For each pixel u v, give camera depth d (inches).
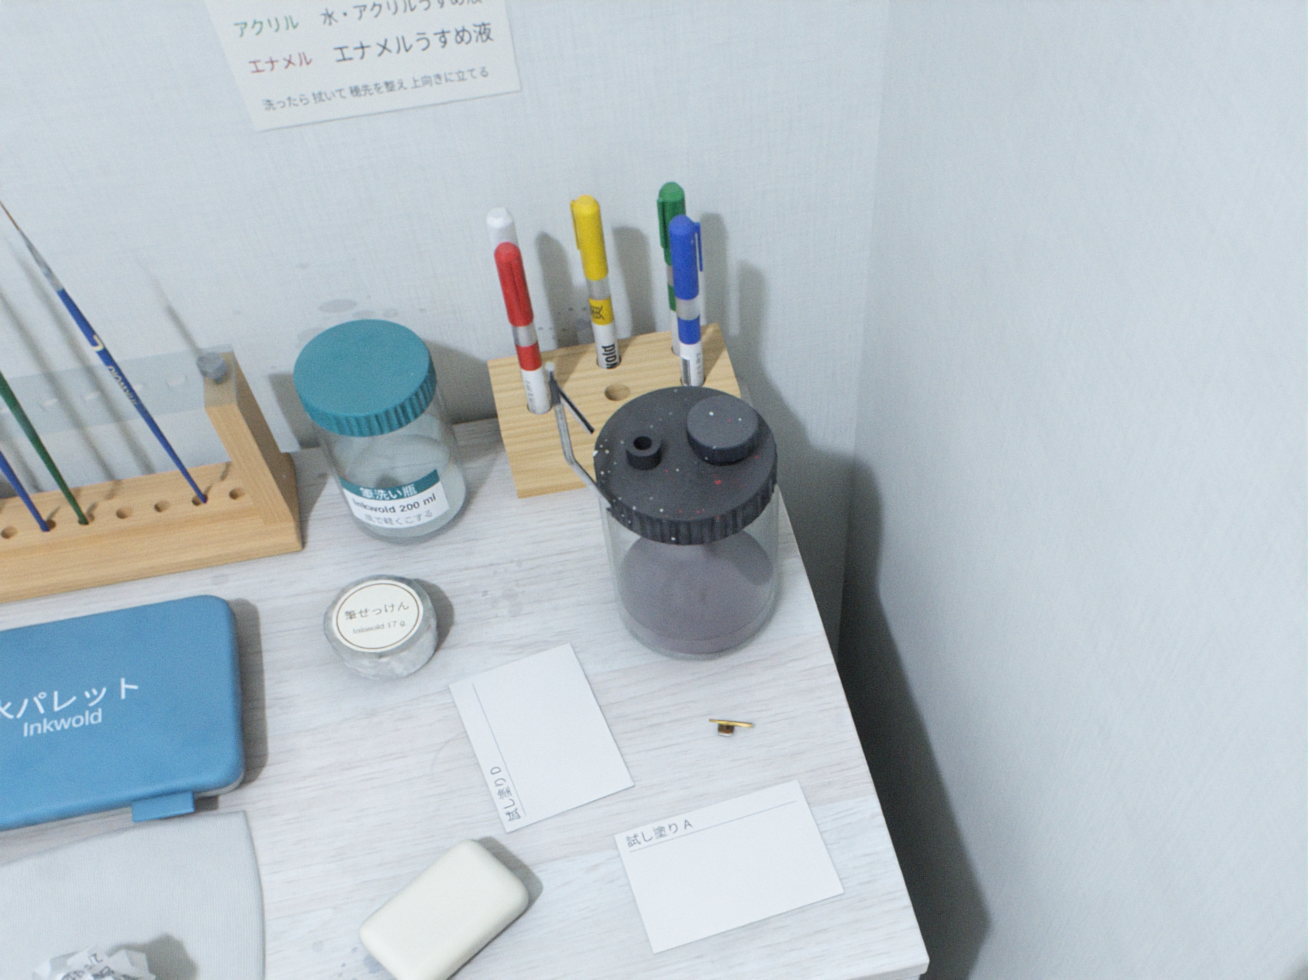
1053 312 19.15
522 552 27.52
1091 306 17.83
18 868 23.97
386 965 22.49
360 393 24.44
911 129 23.69
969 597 26.32
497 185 24.75
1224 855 17.39
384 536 27.70
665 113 24.27
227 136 22.74
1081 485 19.49
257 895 23.78
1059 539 20.83
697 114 24.43
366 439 24.94
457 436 29.02
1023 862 26.54
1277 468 14.11
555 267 26.65
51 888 23.81
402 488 26.03
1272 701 15.28
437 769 25.06
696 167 25.40
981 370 22.75
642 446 23.05
